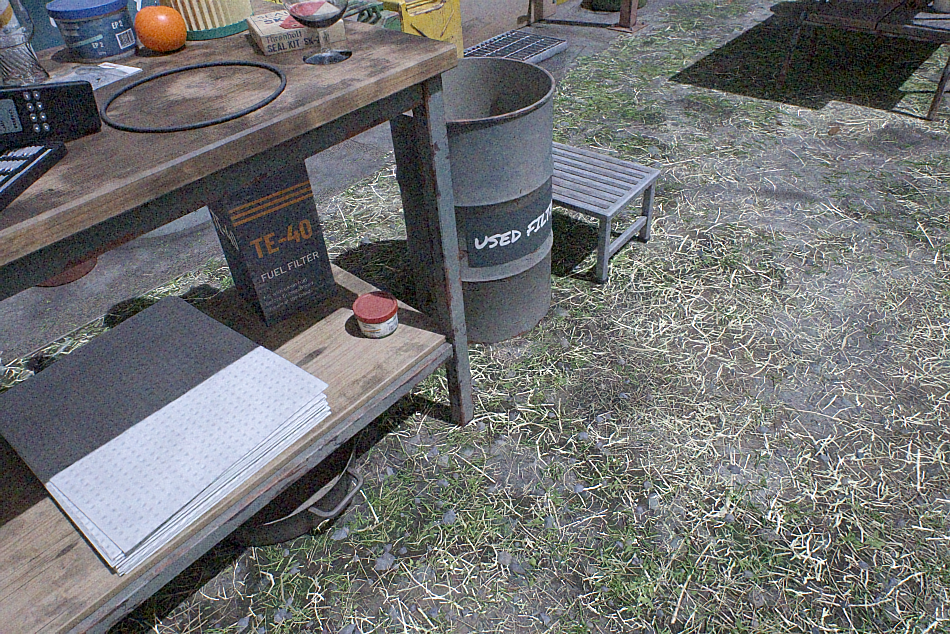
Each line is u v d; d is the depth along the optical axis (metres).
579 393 1.589
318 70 0.953
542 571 1.244
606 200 1.807
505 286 1.639
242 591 1.250
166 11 1.025
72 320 1.929
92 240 0.739
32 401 1.207
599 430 1.497
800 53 3.242
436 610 1.196
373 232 2.209
